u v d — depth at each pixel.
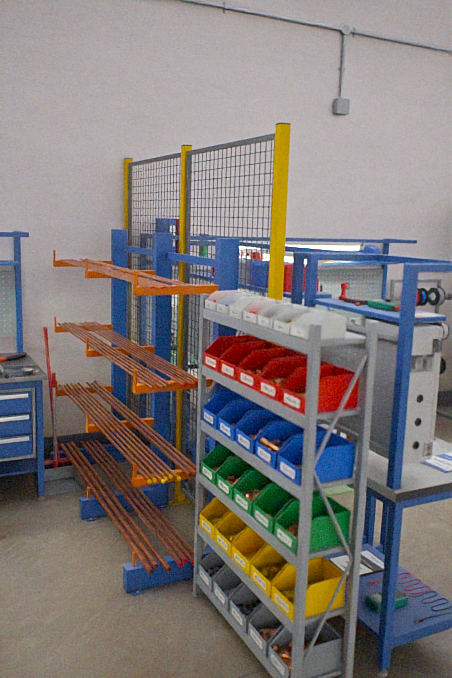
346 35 5.386
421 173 5.985
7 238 4.475
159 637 2.818
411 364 2.406
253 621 2.658
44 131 4.462
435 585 3.295
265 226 5.355
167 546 3.317
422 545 3.705
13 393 3.943
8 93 4.320
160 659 2.677
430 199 6.086
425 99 5.860
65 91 4.478
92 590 3.156
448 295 6.090
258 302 2.572
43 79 4.402
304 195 5.470
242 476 2.729
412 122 5.840
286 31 5.139
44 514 3.942
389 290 6.055
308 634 2.578
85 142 4.597
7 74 4.298
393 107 5.720
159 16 4.676
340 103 5.399
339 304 2.740
